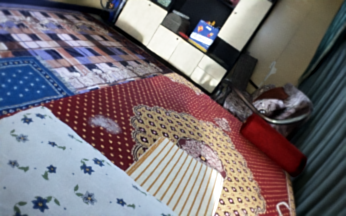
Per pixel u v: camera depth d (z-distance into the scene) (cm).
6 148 43.4
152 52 378.0
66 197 42.2
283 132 211.8
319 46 302.5
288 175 156.0
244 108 259.2
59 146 52.2
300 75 334.9
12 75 151.0
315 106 225.2
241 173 118.9
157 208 54.5
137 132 98.4
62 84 178.0
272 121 208.7
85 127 83.1
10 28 203.9
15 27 211.4
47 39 228.0
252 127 157.0
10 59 164.1
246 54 330.7
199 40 354.5
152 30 370.7
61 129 59.2
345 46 222.5
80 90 186.2
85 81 201.7
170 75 186.2
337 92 182.2
